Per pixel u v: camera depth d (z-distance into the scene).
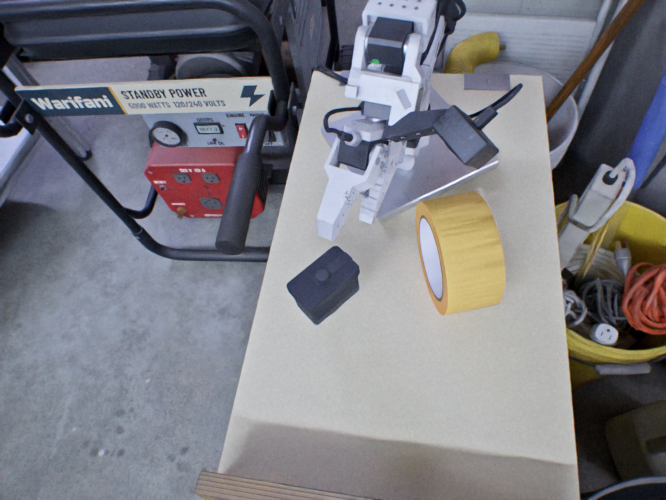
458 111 0.339
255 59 1.134
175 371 1.154
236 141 0.866
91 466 1.063
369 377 0.442
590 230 0.595
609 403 1.015
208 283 1.265
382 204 0.520
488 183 0.535
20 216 1.451
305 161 0.579
